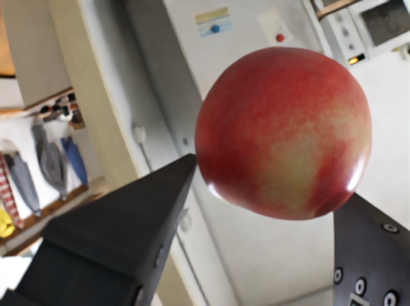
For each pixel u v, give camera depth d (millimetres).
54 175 3416
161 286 1013
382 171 1495
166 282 1010
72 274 52
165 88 1798
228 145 102
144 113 1453
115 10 1655
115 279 52
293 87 97
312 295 1507
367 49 1179
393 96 1507
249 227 1648
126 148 1068
